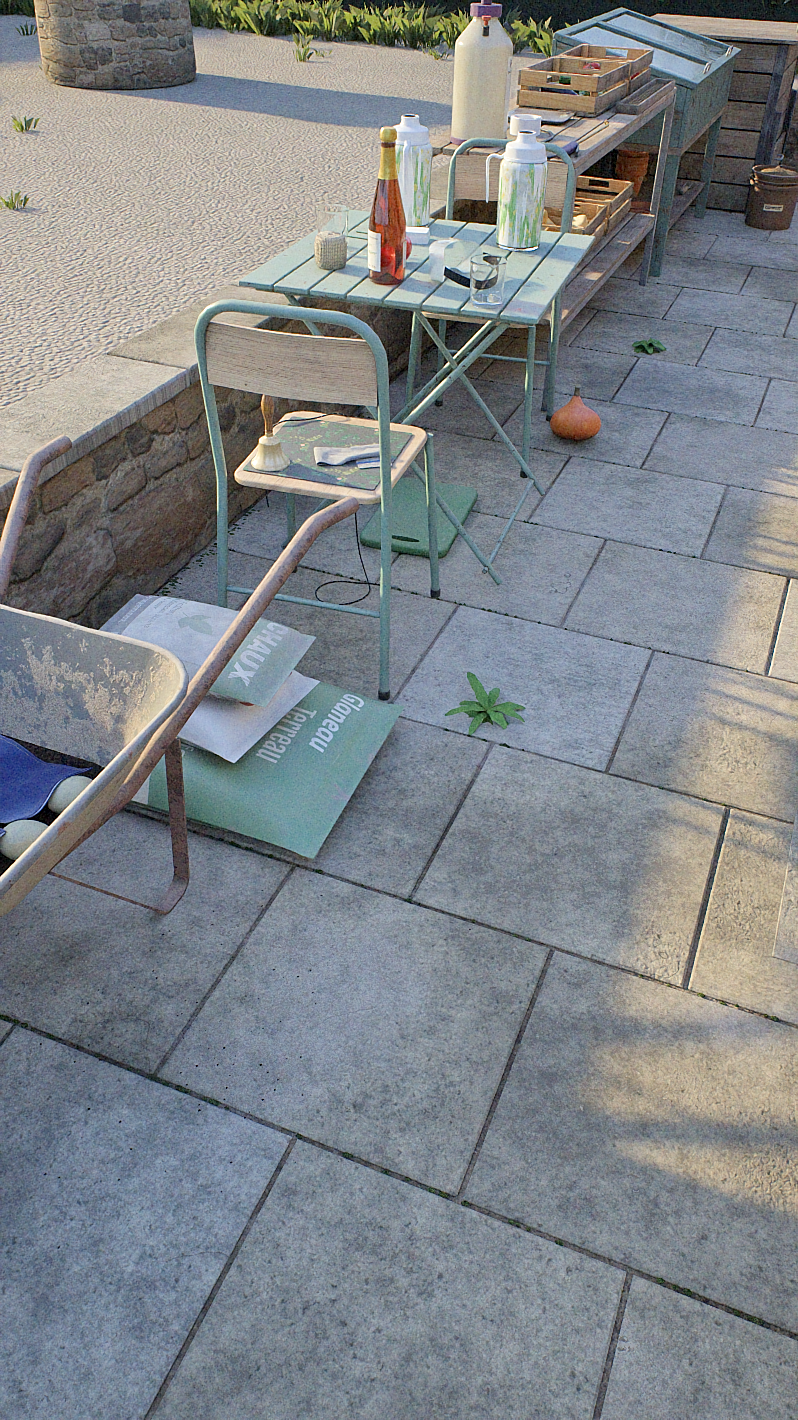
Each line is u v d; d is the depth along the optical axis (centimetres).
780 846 204.7
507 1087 162.8
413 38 1090.9
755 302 466.5
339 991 176.0
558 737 229.0
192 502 278.3
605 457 339.2
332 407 346.4
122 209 568.3
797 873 198.9
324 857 199.6
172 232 535.4
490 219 445.4
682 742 228.6
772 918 190.5
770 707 238.9
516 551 291.1
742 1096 162.5
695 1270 142.1
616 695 241.1
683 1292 140.4
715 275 496.6
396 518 298.2
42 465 199.3
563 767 221.3
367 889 194.5
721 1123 158.9
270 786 199.5
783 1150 155.8
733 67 537.1
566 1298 139.0
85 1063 164.4
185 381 257.3
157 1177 150.3
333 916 188.5
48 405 238.4
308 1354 133.0
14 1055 165.2
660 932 187.3
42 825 154.0
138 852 199.5
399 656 251.1
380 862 198.9
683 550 293.7
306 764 205.2
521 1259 142.7
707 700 240.4
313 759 206.5
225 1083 162.3
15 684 170.8
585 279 386.8
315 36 1149.6
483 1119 158.6
